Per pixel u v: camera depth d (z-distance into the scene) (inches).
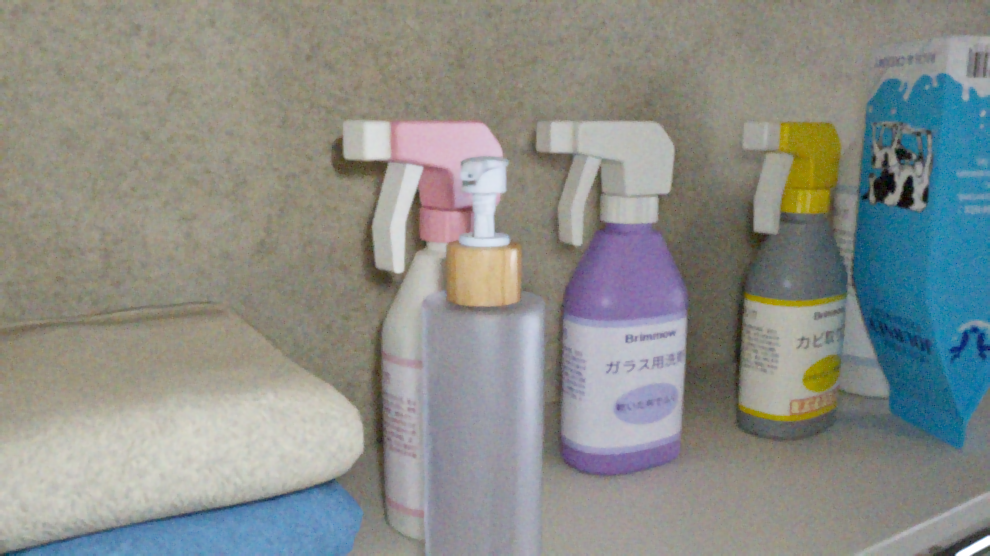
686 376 28.03
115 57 17.50
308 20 19.61
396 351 16.44
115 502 10.33
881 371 25.54
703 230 27.97
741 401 23.00
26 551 10.46
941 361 21.04
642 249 19.76
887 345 23.34
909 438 22.59
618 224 19.82
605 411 19.78
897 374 23.61
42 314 17.51
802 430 22.36
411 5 20.97
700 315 28.55
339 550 12.35
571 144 18.72
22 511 9.79
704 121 27.21
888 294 22.18
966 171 20.16
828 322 22.19
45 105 16.93
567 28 23.68
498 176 12.84
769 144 20.54
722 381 27.51
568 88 24.02
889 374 24.08
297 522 11.98
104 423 10.55
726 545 16.91
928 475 20.22
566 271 25.04
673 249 27.35
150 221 18.40
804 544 16.94
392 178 15.91
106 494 10.26
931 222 20.31
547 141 18.62
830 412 23.04
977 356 21.38
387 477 17.23
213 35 18.50
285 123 19.70
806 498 19.01
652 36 25.44
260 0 18.94
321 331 21.04
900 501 18.84
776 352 21.94
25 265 17.19
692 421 23.86
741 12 27.36
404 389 16.42
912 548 17.70
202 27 18.35
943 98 19.76
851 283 25.68
